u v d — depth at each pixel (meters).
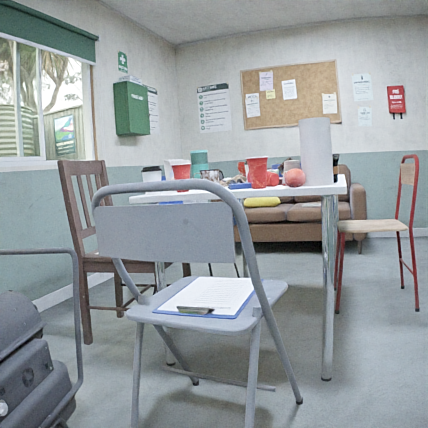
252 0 3.081
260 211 3.327
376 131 3.632
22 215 2.128
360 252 3.126
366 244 3.492
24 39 2.051
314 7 3.246
